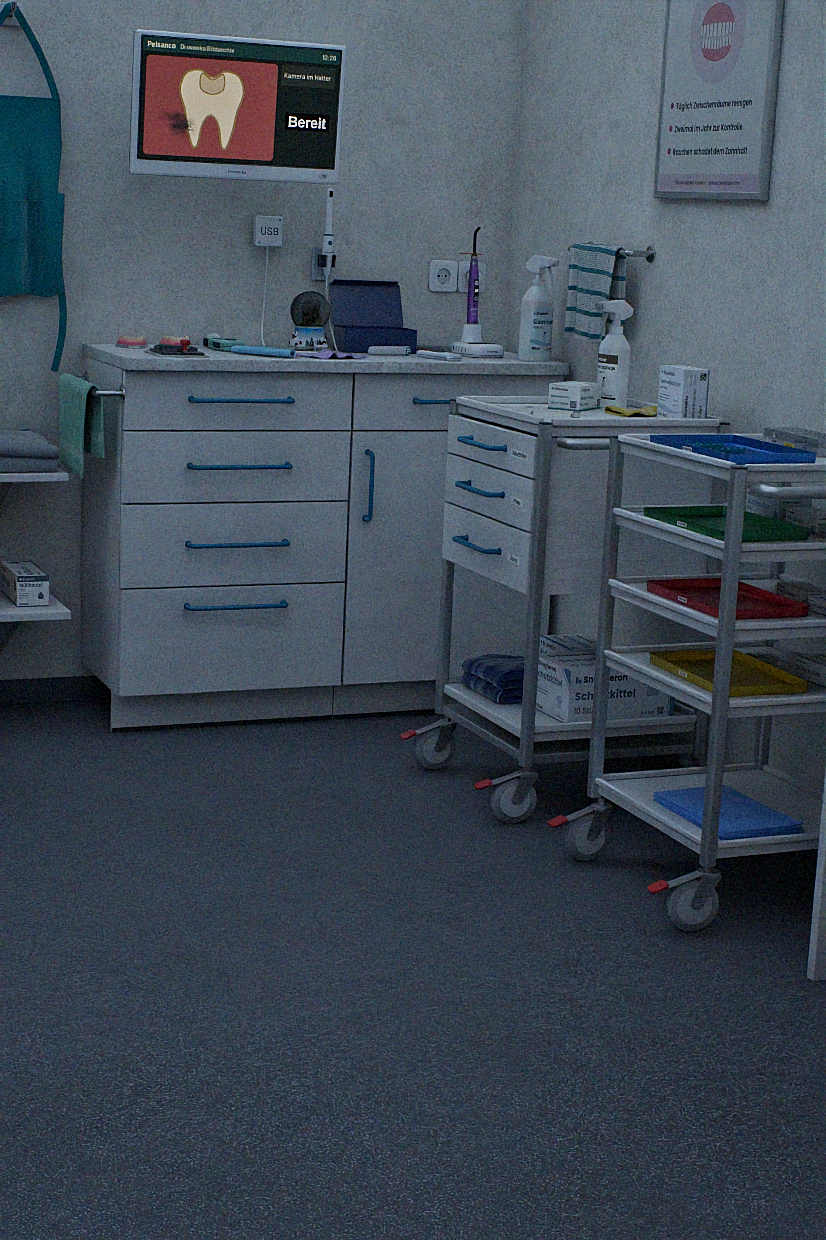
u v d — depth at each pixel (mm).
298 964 3337
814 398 3979
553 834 4104
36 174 4686
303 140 4661
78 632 4997
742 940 3544
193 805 4189
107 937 3419
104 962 3307
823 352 3945
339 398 4716
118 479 4584
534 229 5106
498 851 3978
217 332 4975
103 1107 2779
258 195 4942
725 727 3485
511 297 5247
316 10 4902
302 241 5011
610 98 4709
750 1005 3250
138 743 4647
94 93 4736
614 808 4305
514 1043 3058
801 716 4065
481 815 4211
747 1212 2566
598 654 3871
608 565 3827
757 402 4172
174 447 4584
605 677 3876
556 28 4951
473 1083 2910
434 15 5022
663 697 4271
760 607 3672
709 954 3469
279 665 4798
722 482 4162
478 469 4246
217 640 4723
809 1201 2603
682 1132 2784
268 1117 2772
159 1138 2695
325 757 4601
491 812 4236
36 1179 2568
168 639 4675
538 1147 2719
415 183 5095
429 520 4872
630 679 4228
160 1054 2960
